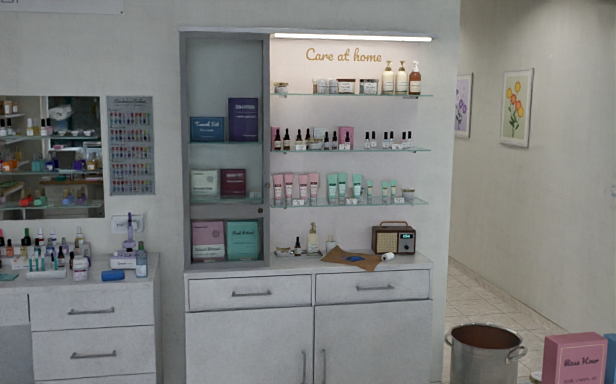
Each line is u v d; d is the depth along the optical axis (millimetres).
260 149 2926
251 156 2924
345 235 3076
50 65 2706
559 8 4076
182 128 2584
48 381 2474
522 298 4618
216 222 2830
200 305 2686
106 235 2871
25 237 2760
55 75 2716
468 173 5501
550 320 4251
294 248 2949
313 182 2897
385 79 2860
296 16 2868
